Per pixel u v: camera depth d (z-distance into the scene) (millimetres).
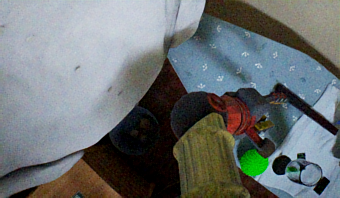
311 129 775
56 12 255
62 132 404
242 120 464
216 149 333
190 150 339
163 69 1715
